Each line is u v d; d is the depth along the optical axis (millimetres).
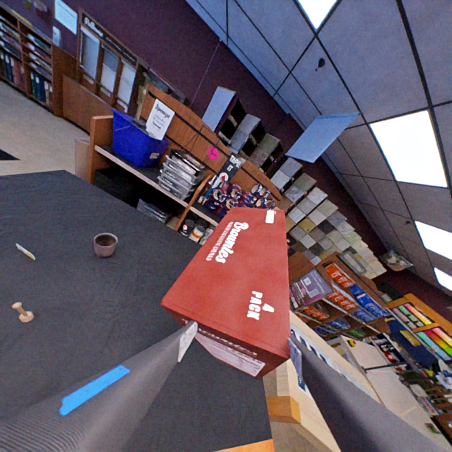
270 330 72
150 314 487
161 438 297
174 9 1741
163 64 2089
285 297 88
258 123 1957
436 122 980
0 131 1292
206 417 372
